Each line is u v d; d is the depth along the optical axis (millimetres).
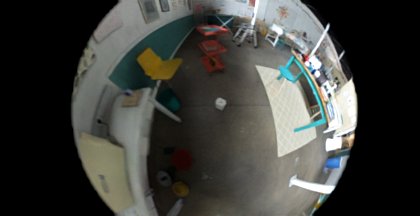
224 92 1256
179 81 1371
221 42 1996
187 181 771
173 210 340
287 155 827
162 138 992
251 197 628
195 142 984
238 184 747
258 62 1602
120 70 439
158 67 918
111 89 353
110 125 310
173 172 764
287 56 2022
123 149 250
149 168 791
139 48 629
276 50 2088
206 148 955
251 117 1097
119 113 353
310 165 601
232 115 1114
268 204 494
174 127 1057
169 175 728
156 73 886
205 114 1126
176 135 1015
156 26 747
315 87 491
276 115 1090
